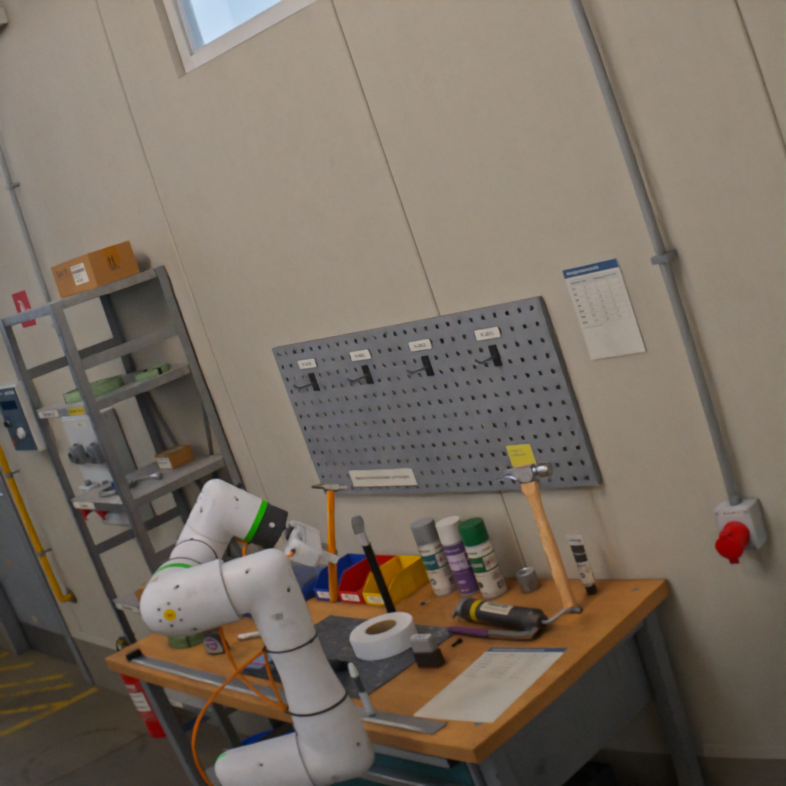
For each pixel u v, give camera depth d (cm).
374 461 292.8
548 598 247.1
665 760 245.8
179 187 329.2
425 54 250.5
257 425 330.2
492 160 244.0
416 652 230.6
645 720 247.9
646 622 231.4
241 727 394.0
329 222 285.9
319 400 302.9
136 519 314.8
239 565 190.6
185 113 318.7
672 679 233.3
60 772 388.0
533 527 260.2
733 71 199.0
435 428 273.3
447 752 190.5
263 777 184.6
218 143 310.9
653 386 227.0
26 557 524.0
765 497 212.6
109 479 391.6
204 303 334.1
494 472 262.5
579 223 231.5
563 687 204.5
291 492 326.6
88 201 369.2
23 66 381.4
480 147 245.5
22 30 376.6
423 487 281.6
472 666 223.0
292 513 329.0
